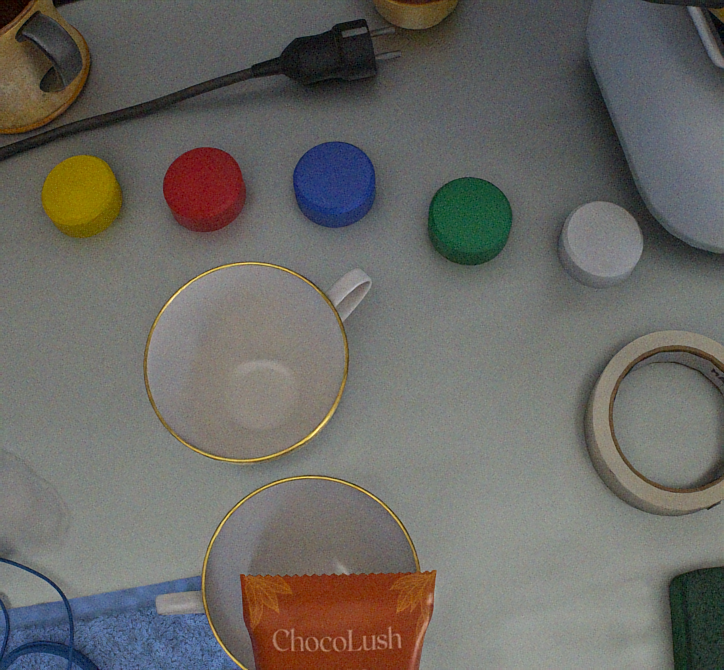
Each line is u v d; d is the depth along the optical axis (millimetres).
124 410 522
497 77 588
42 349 534
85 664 464
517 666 474
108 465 512
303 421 497
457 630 481
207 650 475
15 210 564
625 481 481
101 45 603
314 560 487
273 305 501
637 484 480
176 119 582
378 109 582
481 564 492
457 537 497
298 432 490
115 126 582
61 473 510
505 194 561
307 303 487
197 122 581
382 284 544
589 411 502
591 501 502
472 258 537
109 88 591
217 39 602
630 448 511
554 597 485
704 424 514
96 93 590
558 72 590
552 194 561
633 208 558
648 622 479
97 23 610
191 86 576
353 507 459
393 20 593
